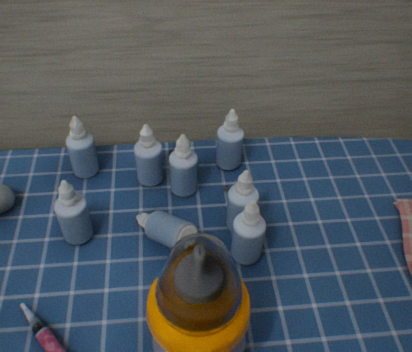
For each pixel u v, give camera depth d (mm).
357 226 517
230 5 525
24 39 530
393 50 589
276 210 531
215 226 513
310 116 655
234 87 606
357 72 608
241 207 470
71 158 539
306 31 558
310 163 588
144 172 534
